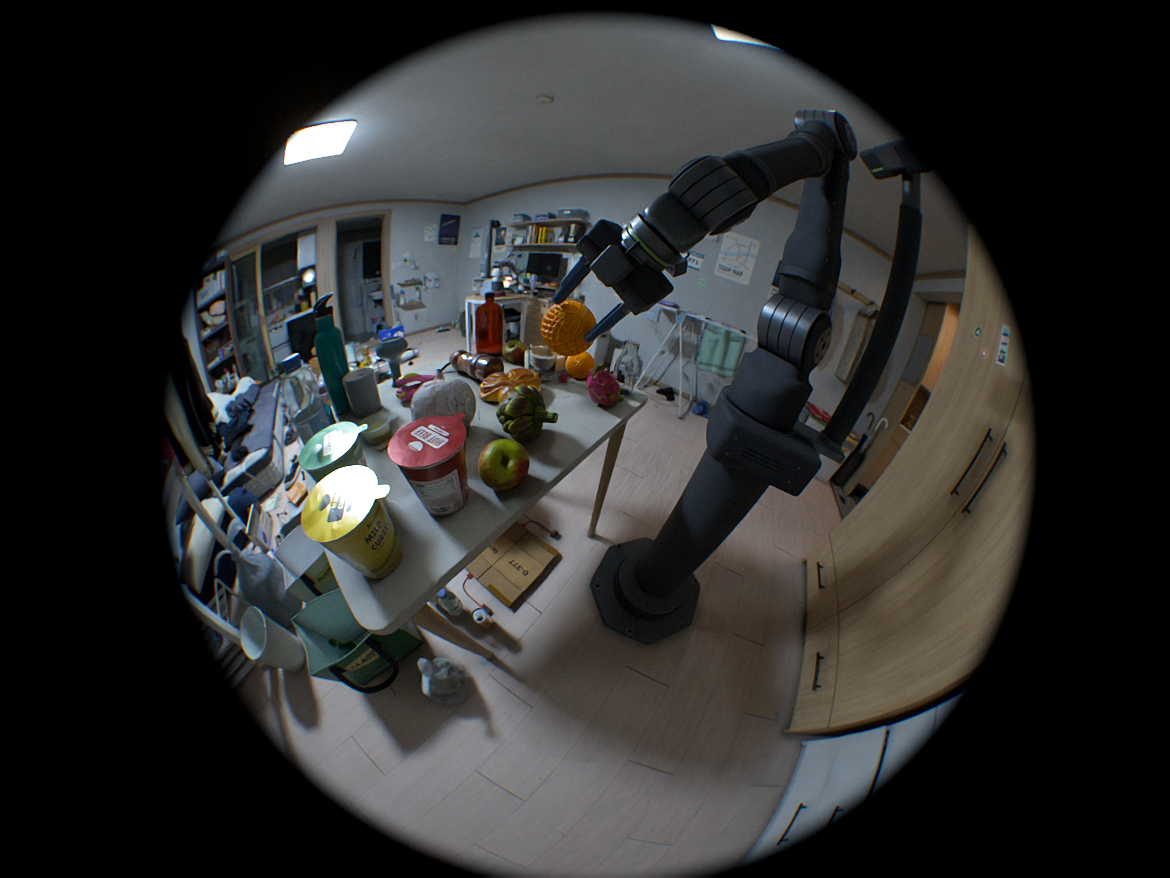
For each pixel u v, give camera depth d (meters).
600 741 0.460
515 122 0.709
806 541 1.250
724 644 0.767
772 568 1.081
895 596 0.361
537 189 2.067
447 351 2.711
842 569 0.731
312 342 1.935
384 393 0.497
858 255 0.976
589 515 1.219
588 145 1.100
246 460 0.510
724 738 0.445
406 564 0.227
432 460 0.228
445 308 3.547
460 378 0.607
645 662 0.708
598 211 1.986
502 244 2.727
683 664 0.704
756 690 0.589
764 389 0.358
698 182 0.127
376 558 0.183
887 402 1.380
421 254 2.592
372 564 0.181
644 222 0.177
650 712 0.554
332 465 0.191
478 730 0.416
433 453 0.236
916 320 0.845
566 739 0.455
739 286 1.790
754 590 0.976
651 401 2.378
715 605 0.912
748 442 0.374
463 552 0.262
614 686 0.628
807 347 0.286
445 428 0.272
